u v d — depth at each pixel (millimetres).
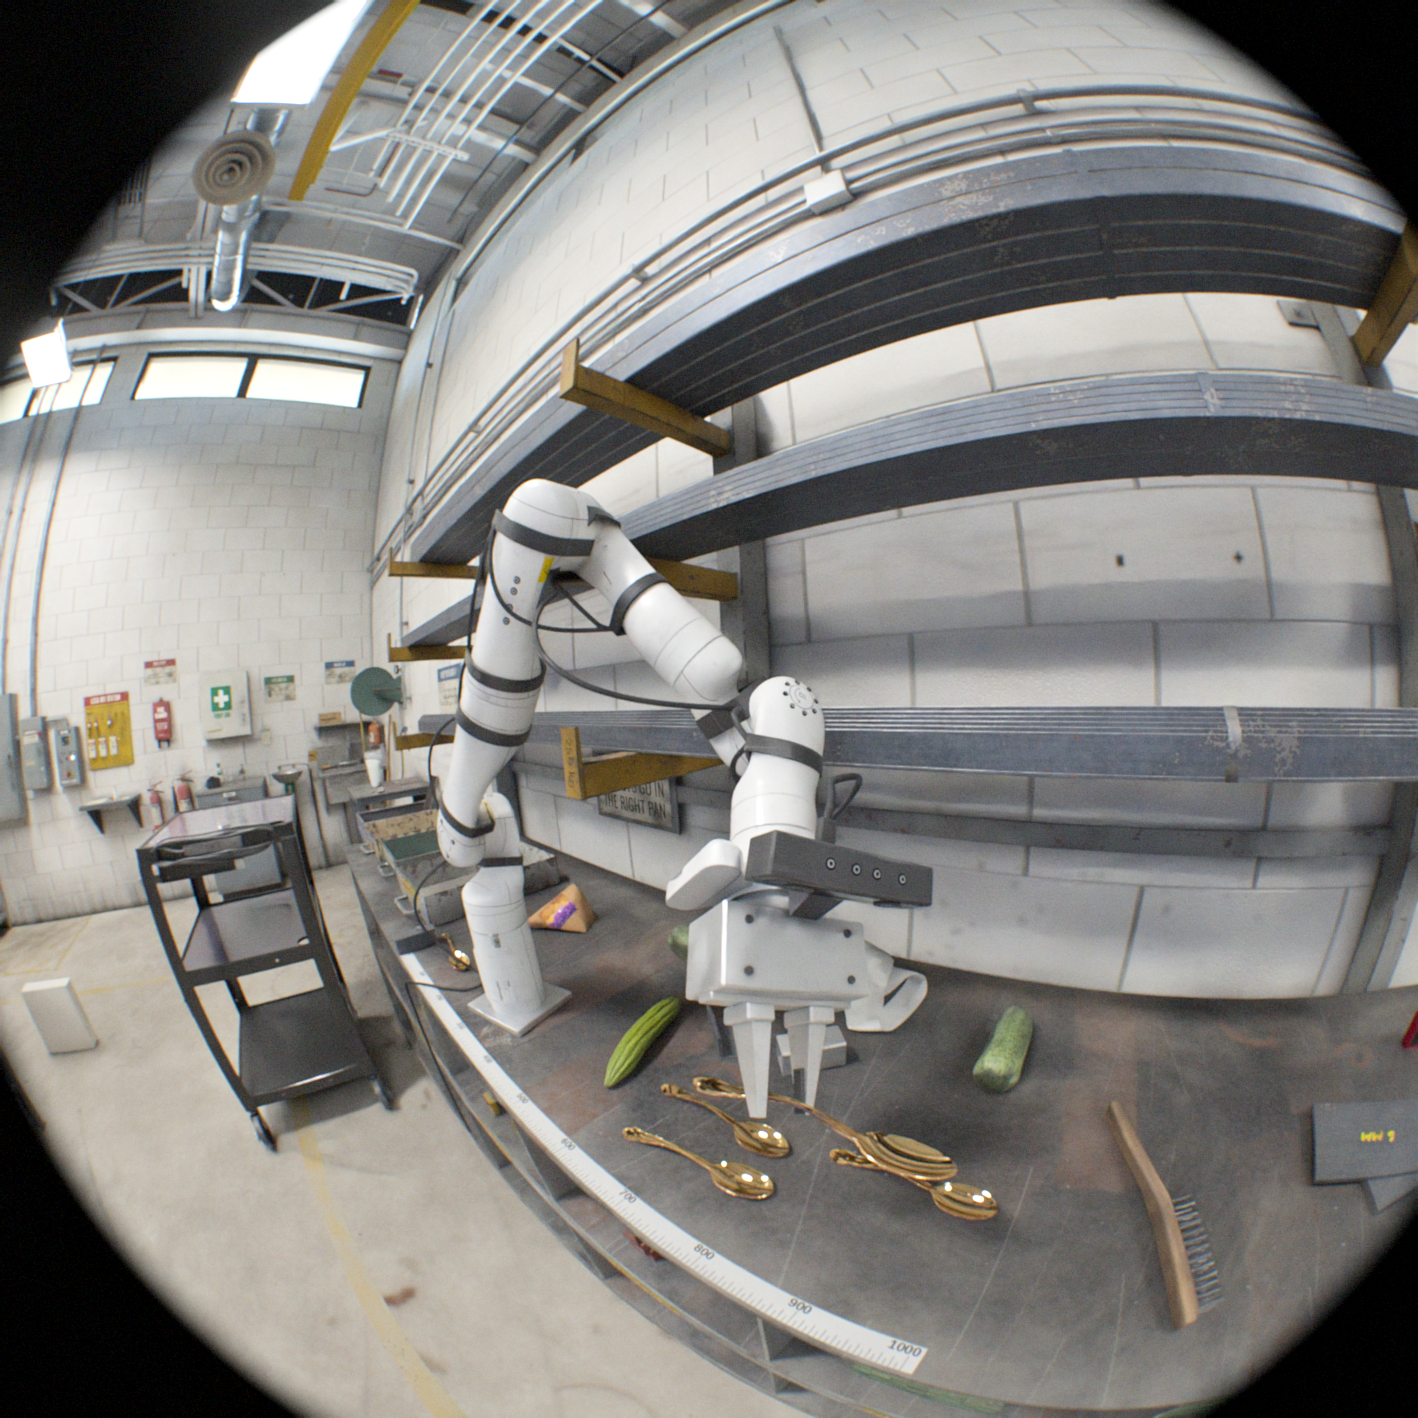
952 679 762
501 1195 833
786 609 943
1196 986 513
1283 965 409
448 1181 828
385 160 1354
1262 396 188
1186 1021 413
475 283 2067
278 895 1266
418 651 1429
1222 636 487
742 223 872
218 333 1555
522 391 1568
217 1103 653
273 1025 1045
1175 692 543
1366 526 281
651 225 1069
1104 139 310
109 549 1323
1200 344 399
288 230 1456
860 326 543
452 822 541
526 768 1625
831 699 905
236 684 2481
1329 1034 234
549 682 1513
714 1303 358
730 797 1045
